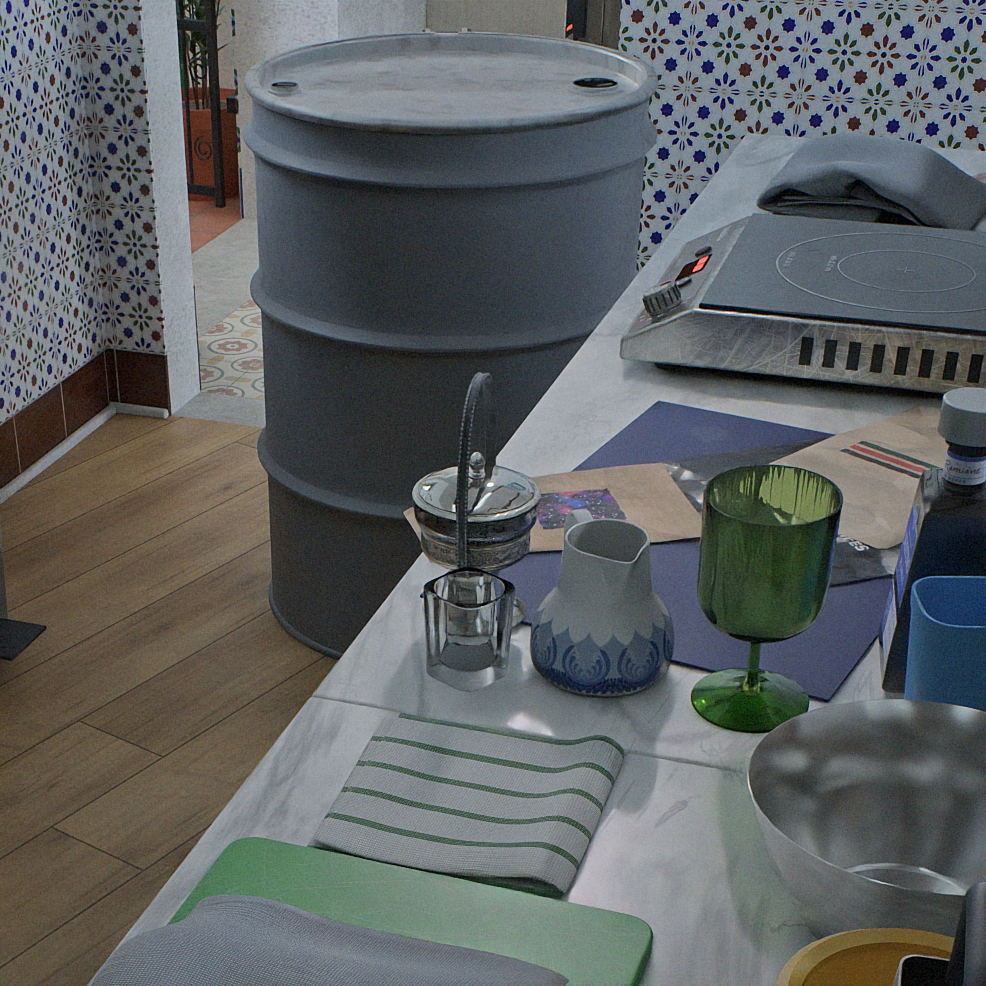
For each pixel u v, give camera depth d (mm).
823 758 971
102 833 2642
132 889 2528
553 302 2688
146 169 3664
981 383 1511
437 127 2499
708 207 2028
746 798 1045
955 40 3034
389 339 2688
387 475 2823
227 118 5191
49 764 2798
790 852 869
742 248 1682
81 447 3827
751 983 907
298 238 2701
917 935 810
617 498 1377
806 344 1540
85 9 3525
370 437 2799
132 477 3695
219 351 4297
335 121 2542
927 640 1018
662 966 919
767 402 1547
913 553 1094
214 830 1024
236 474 3702
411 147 2530
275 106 2612
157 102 3629
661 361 1590
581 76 2837
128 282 3818
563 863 976
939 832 977
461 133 2506
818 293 1574
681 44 3186
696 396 1560
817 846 973
